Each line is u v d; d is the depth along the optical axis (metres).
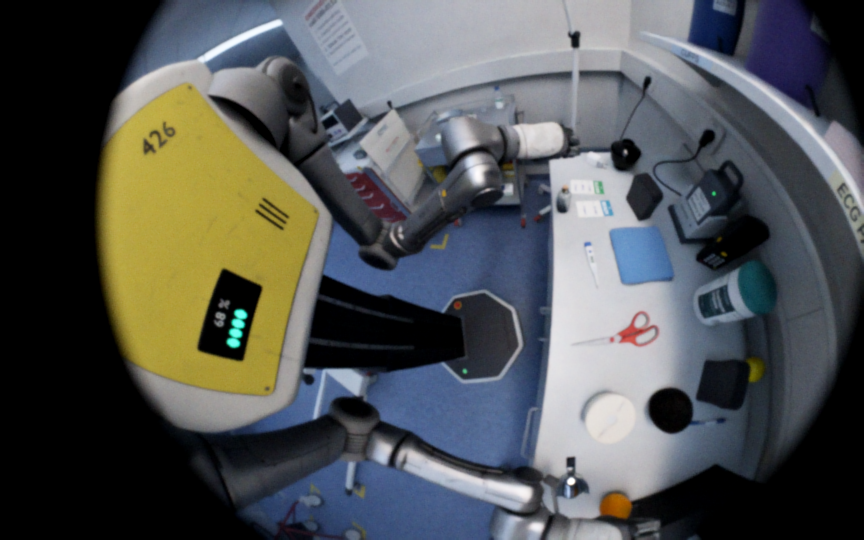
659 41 0.229
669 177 0.497
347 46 0.909
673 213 0.412
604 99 1.034
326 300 0.307
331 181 0.269
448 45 0.932
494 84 1.126
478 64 0.976
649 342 0.282
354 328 0.354
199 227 0.056
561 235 0.502
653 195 0.368
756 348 0.139
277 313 0.107
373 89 1.225
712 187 0.271
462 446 0.738
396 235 0.360
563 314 0.387
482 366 0.848
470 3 0.709
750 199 0.210
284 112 0.150
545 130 0.304
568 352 0.336
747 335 0.179
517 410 0.831
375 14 0.746
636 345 0.290
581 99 1.082
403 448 0.178
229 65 0.753
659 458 0.130
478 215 1.779
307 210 0.178
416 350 0.537
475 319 1.010
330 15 0.695
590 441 0.210
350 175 1.116
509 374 0.977
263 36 0.879
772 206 0.150
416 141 1.657
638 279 0.363
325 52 0.923
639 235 0.419
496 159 0.291
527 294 1.256
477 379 0.812
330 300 0.316
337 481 0.504
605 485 0.134
